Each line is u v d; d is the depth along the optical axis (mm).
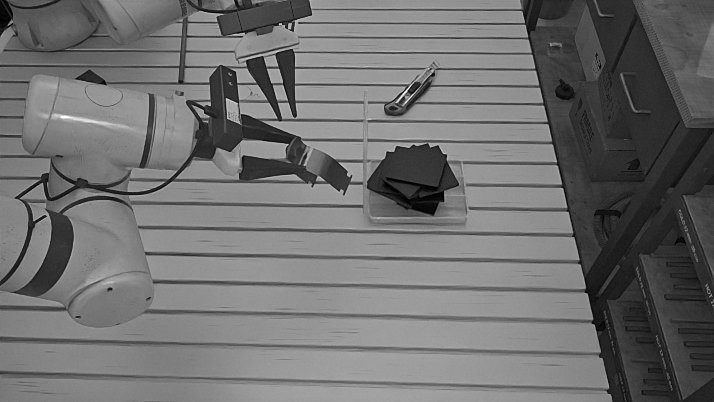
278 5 761
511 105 1266
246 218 1097
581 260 1640
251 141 1217
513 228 1070
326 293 997
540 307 973
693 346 1140
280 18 767
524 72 1330
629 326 1396
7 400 897
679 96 1052
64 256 627
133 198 1132
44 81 673
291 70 840
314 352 933
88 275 653
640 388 1317
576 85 2062
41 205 1126
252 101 1298
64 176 729
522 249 1043
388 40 1411
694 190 1089
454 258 1038
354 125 1239
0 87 1337
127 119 701
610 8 1439
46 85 670
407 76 1330
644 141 1238
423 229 1073
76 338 957
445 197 1117
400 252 1044
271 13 762
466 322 959
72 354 940
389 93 1297
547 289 999
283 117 1258
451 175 1059
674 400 1106
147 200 1128
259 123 841
